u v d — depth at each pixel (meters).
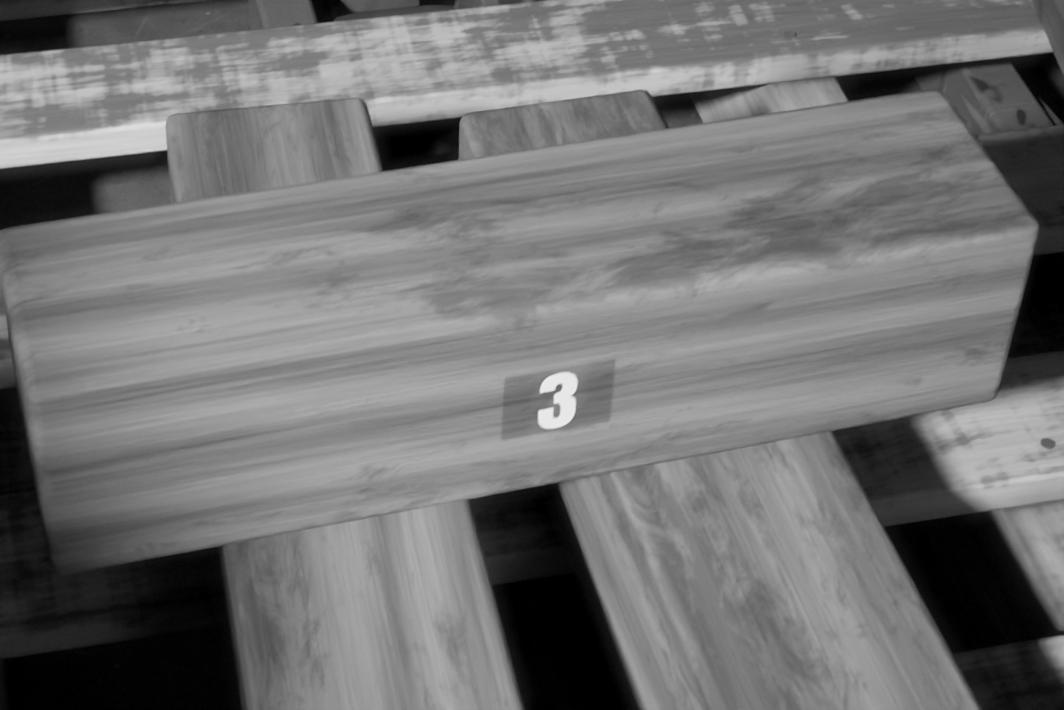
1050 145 1.129
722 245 0.781
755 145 0.824
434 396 0.765
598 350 0.773
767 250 0.780
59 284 0.752
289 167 0.948
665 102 1.364
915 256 0.788
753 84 1.187
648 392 0.795
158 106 1.124
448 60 1.163
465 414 0.775
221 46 1.165
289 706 0.737
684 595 0.779
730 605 0.777
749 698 0.747
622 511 0.817
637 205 0.796
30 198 1.272
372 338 0.741
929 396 0.841
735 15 1.204
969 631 1.020
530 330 0.757
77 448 0.733
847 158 0.821
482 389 0.769
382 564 0.784
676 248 0.779
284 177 0.943
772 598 0.780
